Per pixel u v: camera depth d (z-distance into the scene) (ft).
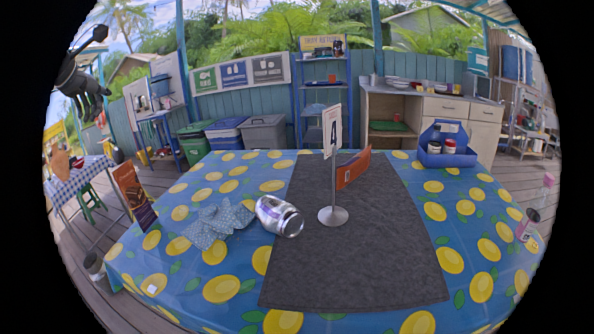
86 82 0.614
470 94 5.127
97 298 2.046
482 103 4.396
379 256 1.133
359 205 1.624
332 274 1.064
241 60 6.722
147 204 1.457
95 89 0.720
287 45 20.351
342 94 7.027
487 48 6.702
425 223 1.331
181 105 7.814
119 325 1.745
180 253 1.233
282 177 2.161
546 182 0.559
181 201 1.843
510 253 0.792
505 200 1.286
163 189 6.634
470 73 4.857
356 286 0.966
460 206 1.403
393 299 0.844
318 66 6.697
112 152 9.034
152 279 0.976
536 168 5.047
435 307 0.725
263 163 2.492
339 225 1.431
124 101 8.672
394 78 5.610
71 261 2.564
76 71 0.481
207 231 1.343
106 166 3.823
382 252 1.158
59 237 3.154
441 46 20.358
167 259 1.164
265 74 6.864
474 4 5.389
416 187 1.760
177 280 1.012
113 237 4.077
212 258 1.215
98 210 5.215
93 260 2.447
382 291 0.904
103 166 3.716
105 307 1.957
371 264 1.089
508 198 1.294
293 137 8.122
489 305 0.561
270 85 7.289
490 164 5.180
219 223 1.383
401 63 6.075
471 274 0.817
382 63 6.120
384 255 1.133
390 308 0.798
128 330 1.753
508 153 6.788
